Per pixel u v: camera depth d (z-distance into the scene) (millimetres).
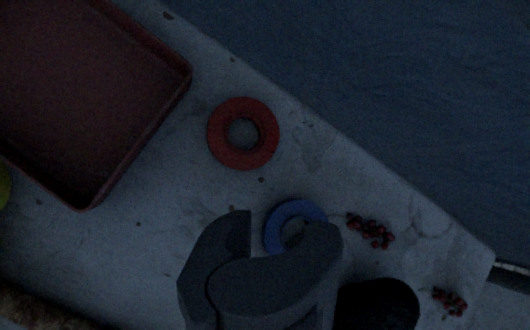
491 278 935
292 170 326
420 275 370
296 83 695
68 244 272
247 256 231
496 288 946
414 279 367
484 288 986
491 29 308
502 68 341
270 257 169
